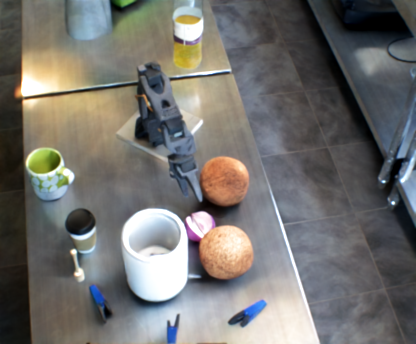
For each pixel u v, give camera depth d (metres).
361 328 2.226
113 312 1.369
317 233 2.469
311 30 3.220
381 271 2.371
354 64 2.773
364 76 2.728
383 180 2.556
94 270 1.431
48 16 1.979
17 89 2.906
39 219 1.510
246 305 1.389
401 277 2.356
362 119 2.848
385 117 2.582
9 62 3.018
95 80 1.804
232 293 1.406
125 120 1.712
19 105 2.844
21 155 2.666
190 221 1.459
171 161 1.403
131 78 1.812
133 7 2.013
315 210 2.535
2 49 3.076
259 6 3.328
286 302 1.395
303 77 3.002
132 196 1.559
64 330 1.338
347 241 2.449
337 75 3.019
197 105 1.753
